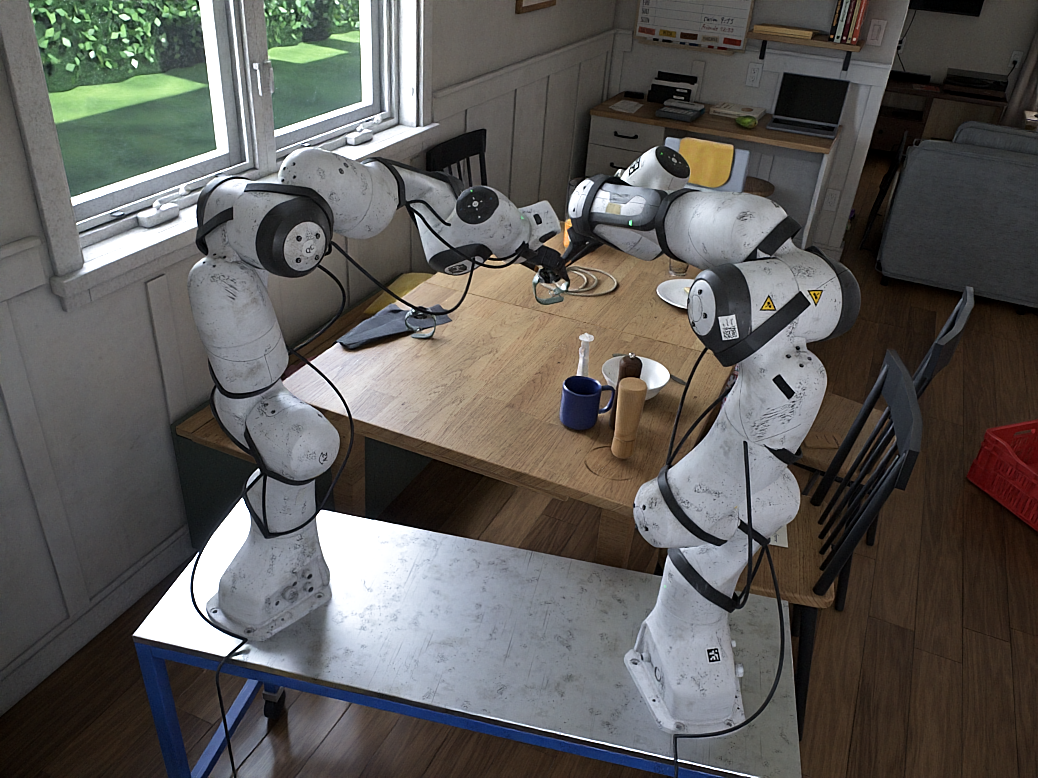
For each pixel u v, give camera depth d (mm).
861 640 2385
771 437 1060
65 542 2057
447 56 3113
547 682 1375
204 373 2368
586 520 2760
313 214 1136
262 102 2387
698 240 1131
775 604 1556
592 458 1748
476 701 1336
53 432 1947
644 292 2469
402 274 3192
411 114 3028
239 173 2408
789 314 1014
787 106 4368
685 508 1172
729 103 4559
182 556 2478
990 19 6348
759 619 1521
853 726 2136
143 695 2090
